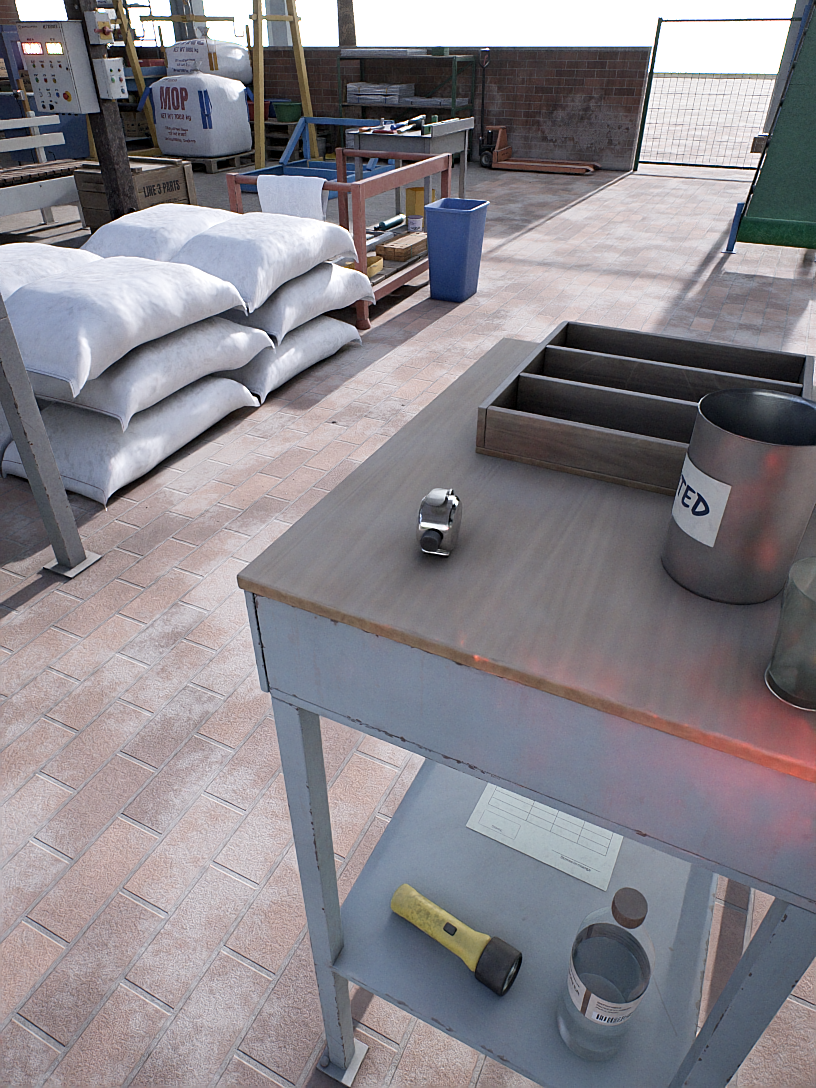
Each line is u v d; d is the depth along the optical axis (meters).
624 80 8.143
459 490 0.654
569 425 0.653
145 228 3.096
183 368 2.583
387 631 0.506
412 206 5.038
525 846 1.024
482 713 0.513
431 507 0.548
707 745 0.430
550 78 8.455
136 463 2.486
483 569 0.556
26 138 5.857
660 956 0.901
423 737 0.559
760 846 0.460
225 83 8.387
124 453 2.449
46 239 5.715
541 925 0.933
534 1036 0.829
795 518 0.480
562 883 0.980
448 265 4.198
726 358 0.827
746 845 0.465
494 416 0.682
